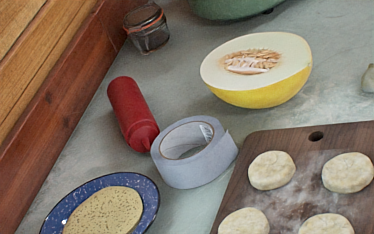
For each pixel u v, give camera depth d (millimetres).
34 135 1240
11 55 1243
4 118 1209
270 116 1163
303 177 1000
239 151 1124
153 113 1292
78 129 1341
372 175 946
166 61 1415
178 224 1048
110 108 1357
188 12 1538
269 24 1381
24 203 1197
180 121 1159
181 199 1087
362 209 917
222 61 1198
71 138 1327
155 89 1351
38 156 1243
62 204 1150
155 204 1067
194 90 1301
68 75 1345
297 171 1013
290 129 1089
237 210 997
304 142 1055
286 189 994
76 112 1354
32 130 1236
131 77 1417
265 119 1162
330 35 1278
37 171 1236
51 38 1346
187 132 1157
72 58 1362
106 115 1343
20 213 1186
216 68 1187
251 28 1394
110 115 1338
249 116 1183
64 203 1151
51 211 1144
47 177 1259
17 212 1180
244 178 1042
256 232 928
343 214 922
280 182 995
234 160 1112
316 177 990
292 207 964
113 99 1280
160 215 1077
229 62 1190
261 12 1392
